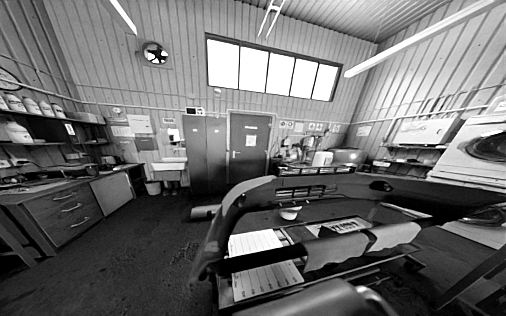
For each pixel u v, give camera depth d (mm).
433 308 648
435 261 914
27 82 1079
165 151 1947
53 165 1240
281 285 553
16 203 699
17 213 728
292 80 1989
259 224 1274
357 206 1700
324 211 1553
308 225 992
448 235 1187
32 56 1107
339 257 520
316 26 1773
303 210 1563
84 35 1325
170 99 1705
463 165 1155
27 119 1058
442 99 1501
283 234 880
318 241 504
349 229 954
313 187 2396
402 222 646
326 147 2647
